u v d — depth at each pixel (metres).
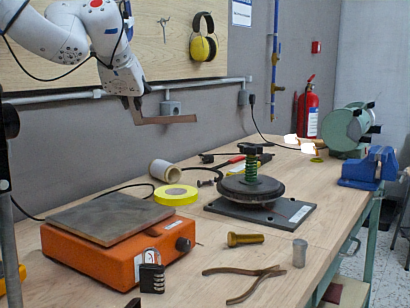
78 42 0.726
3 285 0.689
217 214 1.076
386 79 3.408
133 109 1.028
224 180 1.126
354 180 1.335
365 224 3.120
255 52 2.115
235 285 0.740
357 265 2.555
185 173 1.455
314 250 0.877
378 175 1.305
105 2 0.760
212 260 0.831
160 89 1.440
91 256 0.731
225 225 1.005
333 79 3.579
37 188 1.063
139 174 1.419
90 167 1.216
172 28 1.419
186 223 0.835
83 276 0.768
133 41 1.257
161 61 1.389
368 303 2.020
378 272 2.472
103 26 0.763
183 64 1.504
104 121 1.242
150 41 1.326
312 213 1.086
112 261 0.696
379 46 3.387
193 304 0.683
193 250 0.874
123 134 1.323
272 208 1.089
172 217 0.866
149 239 0.761
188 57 1.527
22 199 1.029
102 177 1.265
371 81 3.476
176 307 0.674
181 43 1.477
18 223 1.011
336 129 1.596
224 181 1.117
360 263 2.580
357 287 1.959
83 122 1.170
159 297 0.702
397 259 2.633
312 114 2.653
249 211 1.067
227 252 0.866
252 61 2.098
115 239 0.728
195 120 1.040
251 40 2.056
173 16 1.415
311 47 2.921
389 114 3.449
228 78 1.872
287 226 0.973
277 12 2.168
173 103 1.457
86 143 1.190
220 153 1.762
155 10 1.328
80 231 0.755
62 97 1.072
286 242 0.914
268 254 0.858
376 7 3.342
